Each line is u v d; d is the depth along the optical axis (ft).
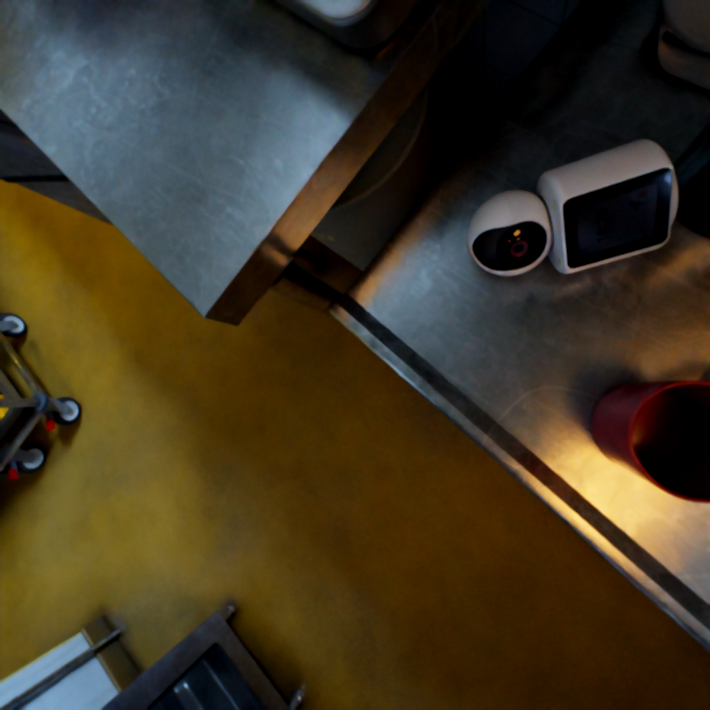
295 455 4.645
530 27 2.803
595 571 3.670
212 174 1.111
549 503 1.182
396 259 1.412
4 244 6.466
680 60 1.187
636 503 1.138
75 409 5.582
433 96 4.067
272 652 4.513
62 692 4.385
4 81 1.417
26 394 6.017
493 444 1.242
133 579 5.153
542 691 3.708
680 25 1.128
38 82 1.363
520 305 1.277
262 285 1.181
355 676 4.220
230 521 4.817
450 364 1.325
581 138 1.268
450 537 4.065
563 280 1.246
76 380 5.747
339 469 4.474
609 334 1.196
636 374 1.166
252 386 4.893
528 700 3.735
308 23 1.062
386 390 4.397
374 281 1.429
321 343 4.675
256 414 4.843
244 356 4.964
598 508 1.164
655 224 1.008
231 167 1.094
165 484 5.139
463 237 1.349
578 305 1.227
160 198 1.158
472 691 3.880
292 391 4.729
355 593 4.298
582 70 1.285
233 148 1.098
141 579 5.117
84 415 5.644
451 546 4.055
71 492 5.588
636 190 0.965
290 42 1.074
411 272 1.392
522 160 1.315
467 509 4.042
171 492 5.101
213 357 5.097
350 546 4.360
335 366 4.598
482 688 3.857
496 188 1.332
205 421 5.047
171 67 1.191
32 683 4.280
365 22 0.888
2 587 5.810
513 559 3.878
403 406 4.326
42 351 5.999
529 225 1.067
